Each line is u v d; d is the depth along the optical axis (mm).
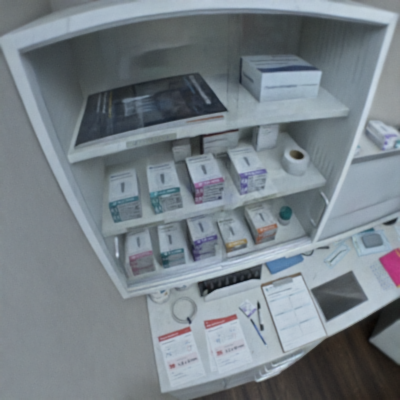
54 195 365
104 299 519
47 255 306
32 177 297
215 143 660
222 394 1572
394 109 833
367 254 1206
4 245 211
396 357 1477
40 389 203
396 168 918
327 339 1770
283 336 978
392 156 851
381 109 818
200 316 1061
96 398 325
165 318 1058
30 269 254
